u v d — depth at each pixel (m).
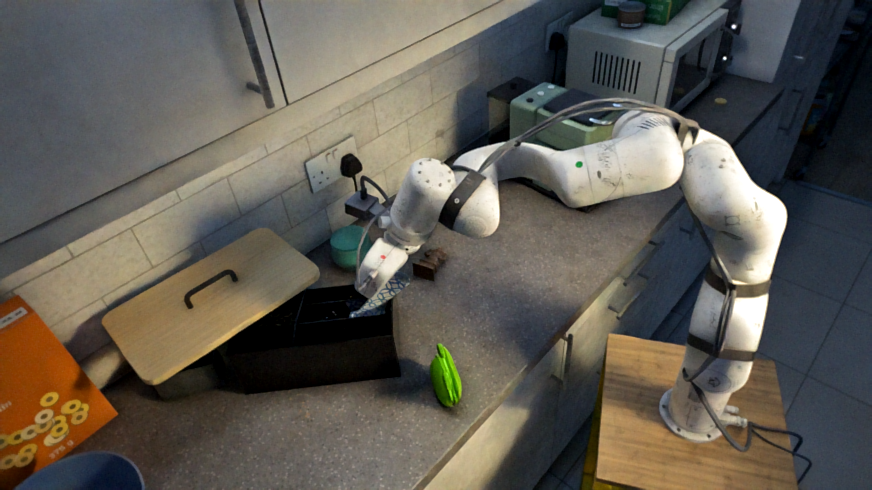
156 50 0.643
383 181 1.494
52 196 0.624
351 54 0.850
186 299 0.998
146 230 1.055
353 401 1.057
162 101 0.670
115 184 0.669
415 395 1.057
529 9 1.670
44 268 0.949
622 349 1.295
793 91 2.153
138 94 0.647
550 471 1.863
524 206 1.463
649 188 0.777
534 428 1.436
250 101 0.756
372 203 0.924
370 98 1.340
